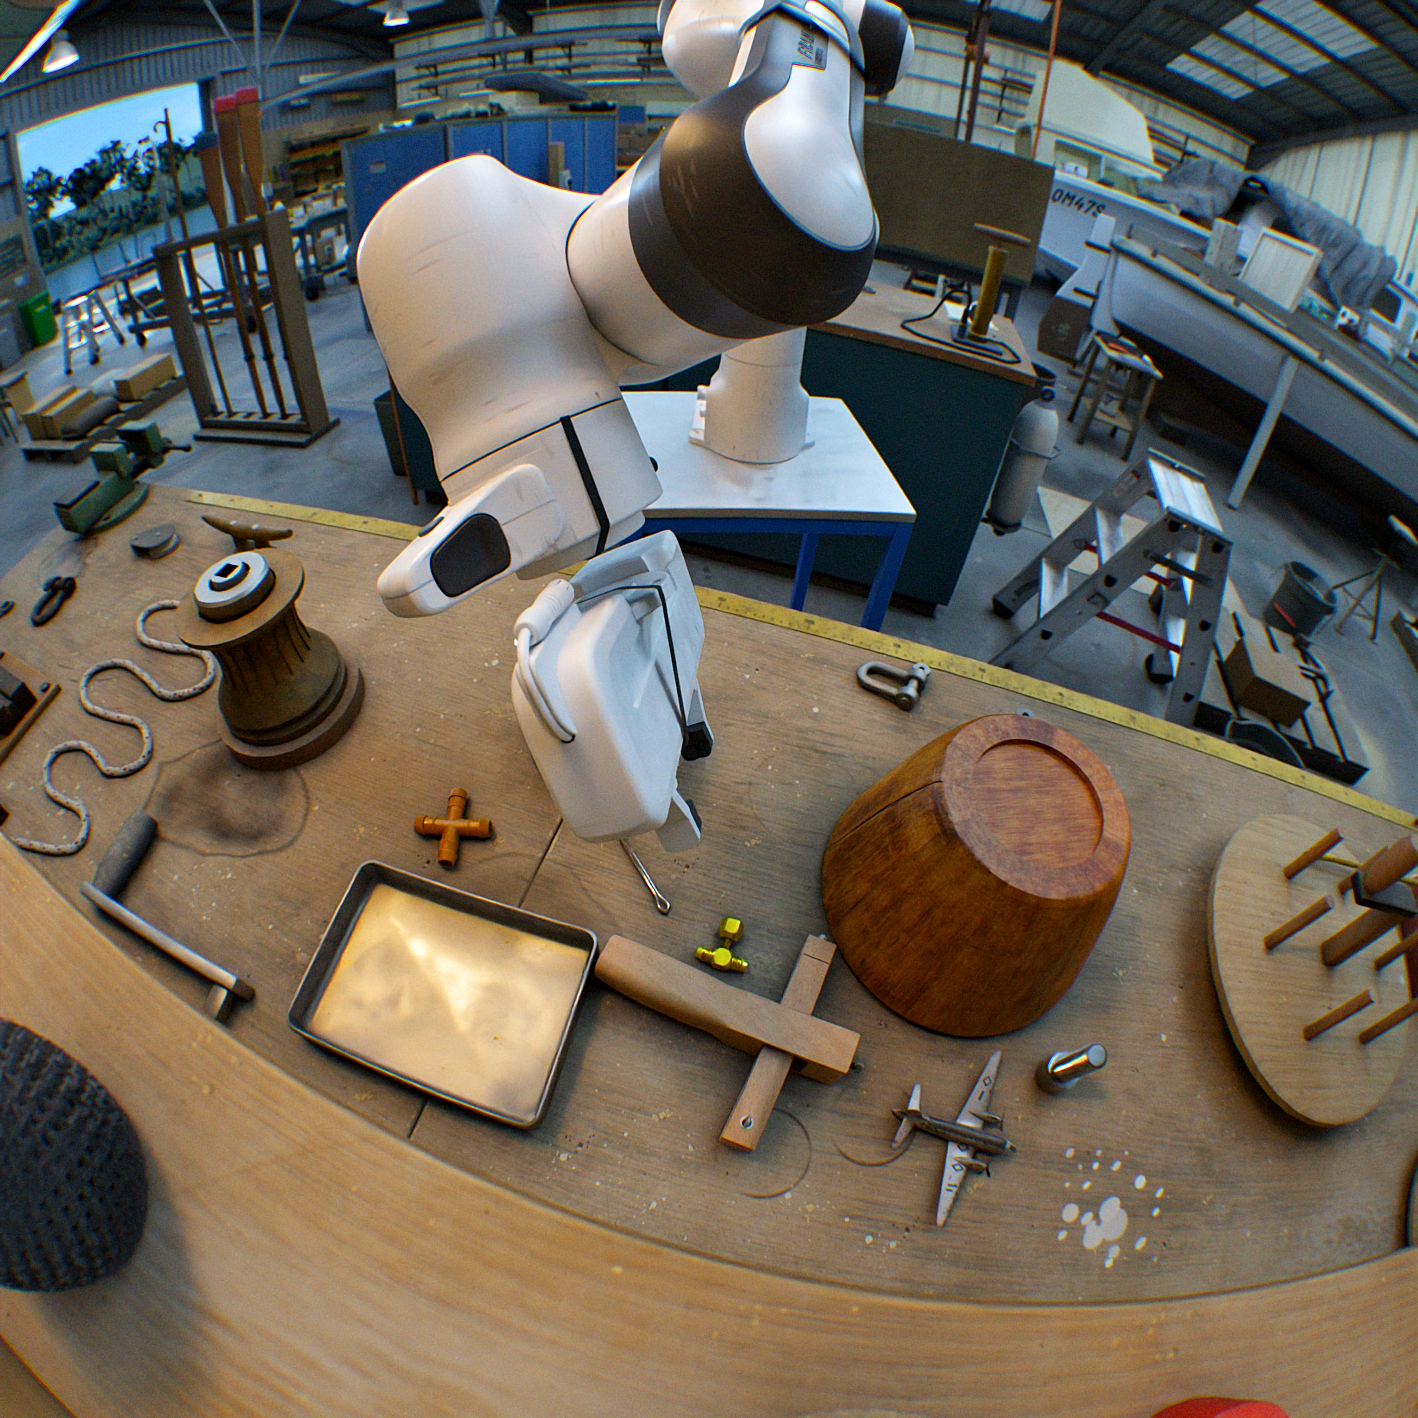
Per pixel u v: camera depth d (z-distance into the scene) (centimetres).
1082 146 514.5
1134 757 62.2
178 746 57.9
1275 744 147.6
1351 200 432.9
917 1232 34.3
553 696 22.1
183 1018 12.1
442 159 292.8
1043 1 533.5
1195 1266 28.3
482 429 23.6
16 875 13.6
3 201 448.0
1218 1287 26.4
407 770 58.0
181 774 55.7
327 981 44.1
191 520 85.7
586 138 412.4
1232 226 227.7
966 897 38.3
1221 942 42.3
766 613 73.5
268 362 263.5
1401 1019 29.5
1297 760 140.4
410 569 22.7
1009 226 232.5
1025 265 243.4
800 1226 35.1
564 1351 8.6
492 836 54.2
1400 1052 31.6
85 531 84.2
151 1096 10.7
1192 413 360.2
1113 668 203.2
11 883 13.4
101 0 309.9
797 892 52.0
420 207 19.8
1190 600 141.1
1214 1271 27.5
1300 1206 28.8
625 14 911.1
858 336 152.7
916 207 242.6
